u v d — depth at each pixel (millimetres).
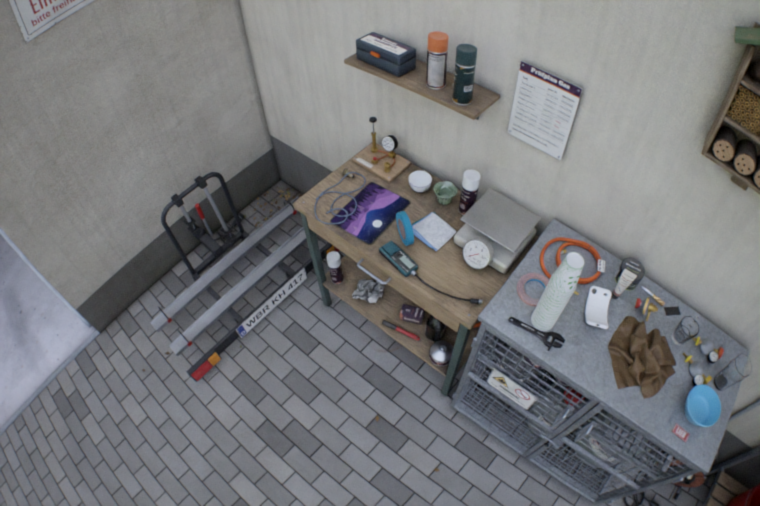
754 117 790
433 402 2228
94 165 1929
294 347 2431
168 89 2056
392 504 1926
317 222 1847
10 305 2600
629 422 1191
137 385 2286
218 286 2674
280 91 2407
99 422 2143
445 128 1766
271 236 2886
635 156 1237
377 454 2078
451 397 2244
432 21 1433
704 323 1343
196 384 2302
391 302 2294
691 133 1038
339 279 2338
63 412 2154
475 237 1693
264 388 2293
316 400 2252
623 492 1550
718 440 1085
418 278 1643
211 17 1996
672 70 964
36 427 2076
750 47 680
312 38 1915
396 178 1961
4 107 1356
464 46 1277
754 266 1097
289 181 3109
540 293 1457
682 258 1323
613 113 1200
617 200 1398
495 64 1390
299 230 2696
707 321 1346
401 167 1975
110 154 1978
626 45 1020
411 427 2156
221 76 2281
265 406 2233
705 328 1331
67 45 1465
